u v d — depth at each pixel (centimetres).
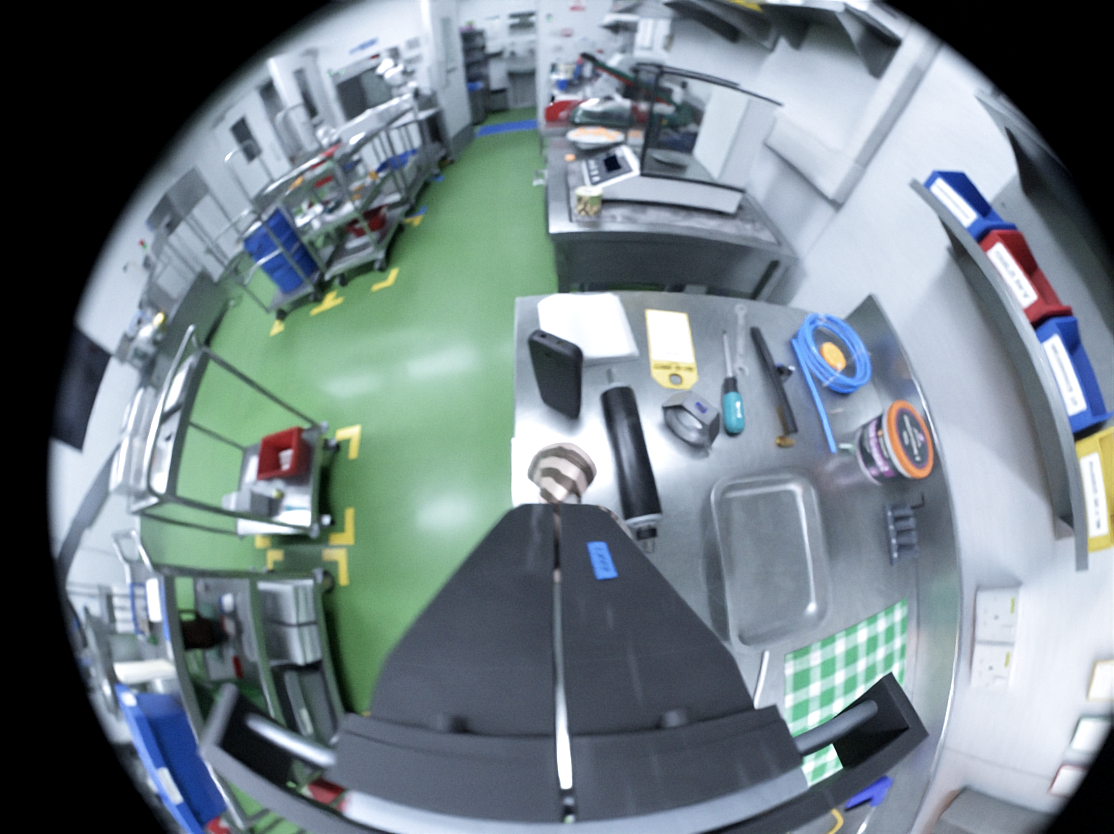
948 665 25.2
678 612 6.6
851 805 24.0
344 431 120.6
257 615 55.1
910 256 29.3
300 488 96.9
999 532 22.8
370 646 101.8
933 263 25.2
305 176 59.7
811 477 34.4
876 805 23.5
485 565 7.3
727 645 31.9
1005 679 14.3
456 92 118.2
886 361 38.4
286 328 131.3
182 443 31.8
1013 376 17.4
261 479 84.6
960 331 25.3
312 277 122.6
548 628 5.9
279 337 129.5
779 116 34.4
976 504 27.7
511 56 145.9
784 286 69.0
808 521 34.8
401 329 134.6
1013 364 16.8
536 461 15.5
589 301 39.2
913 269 30.0
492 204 163.5
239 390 118.8
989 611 21.5
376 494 116.2
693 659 5.5
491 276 145.4
